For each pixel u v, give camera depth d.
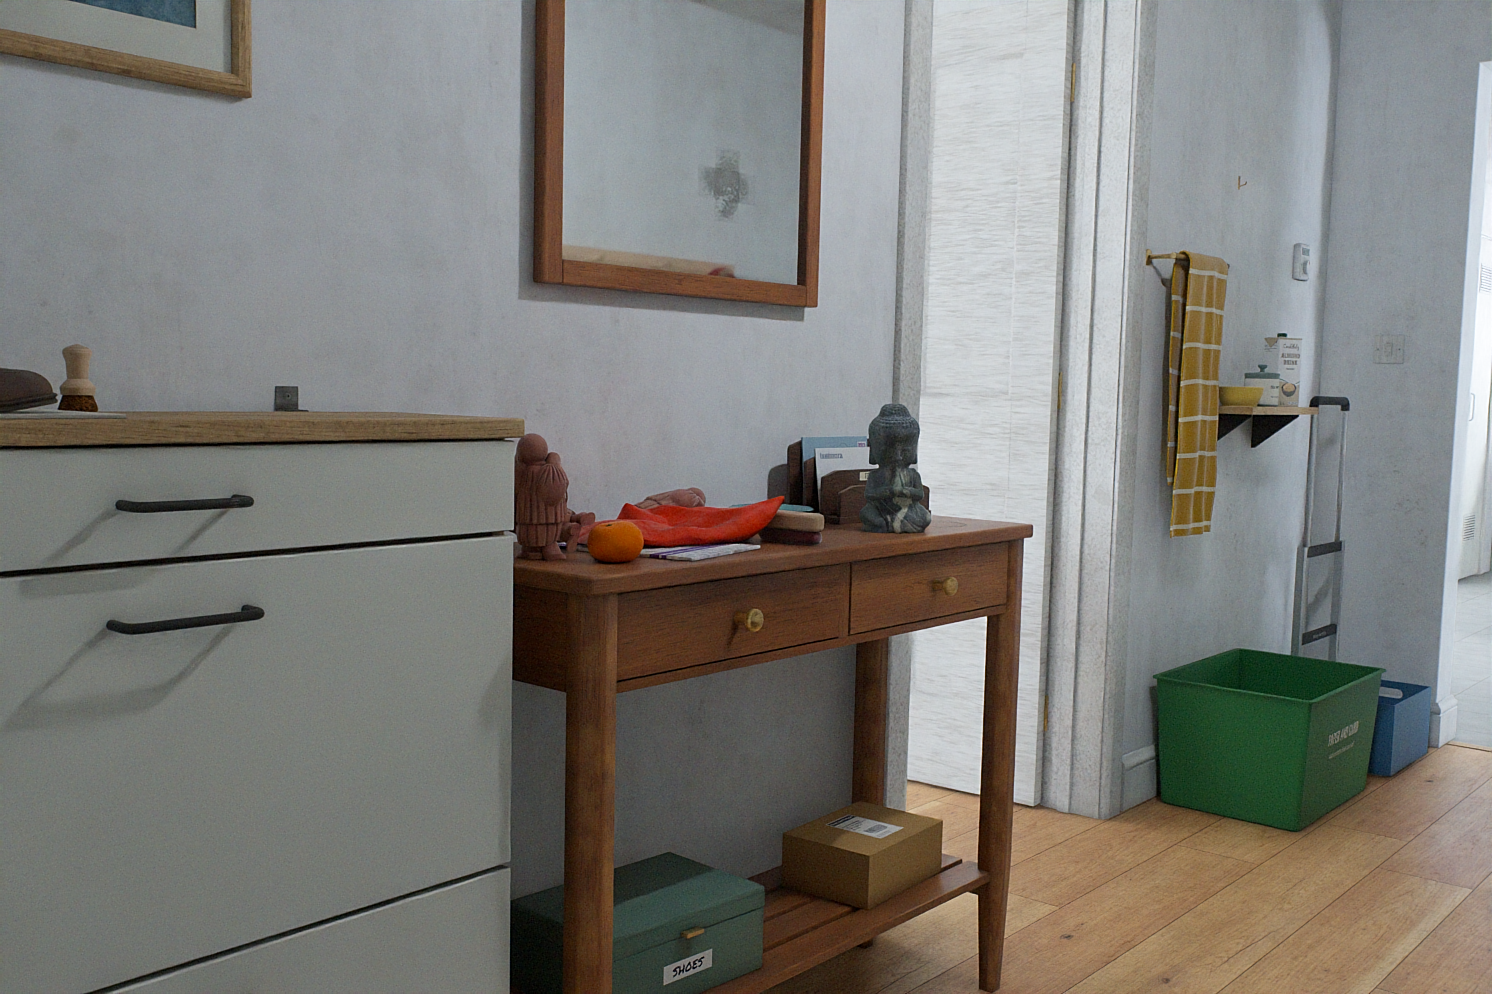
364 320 1.747
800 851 2.284
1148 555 3.531
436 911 1.546
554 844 2.059
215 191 1.586
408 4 1.761
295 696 1.392
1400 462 4.247
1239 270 3.836
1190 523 3.472
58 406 1.404
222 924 1.350
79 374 1.403
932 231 3.585
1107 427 3.352
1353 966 2.568
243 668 1.347
